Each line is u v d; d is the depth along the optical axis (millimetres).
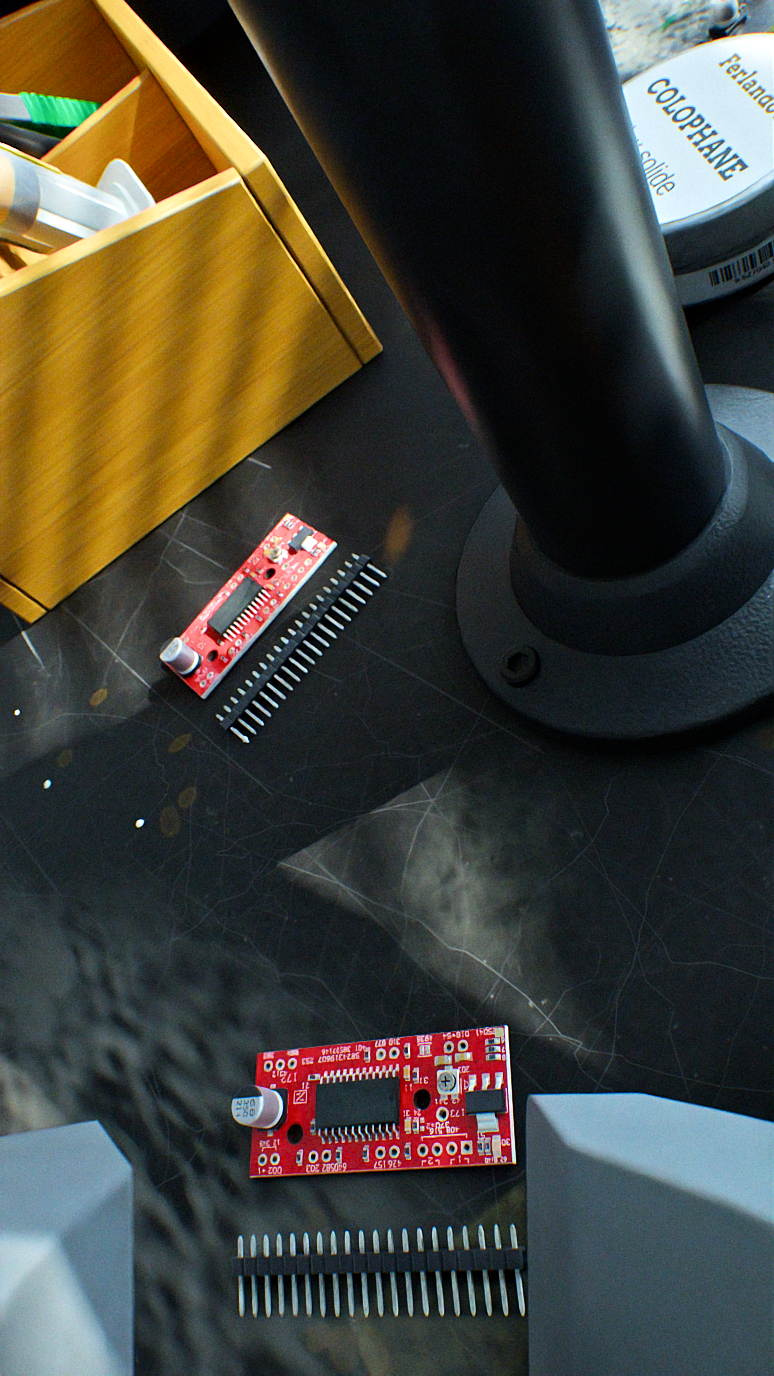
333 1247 150
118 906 207
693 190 195
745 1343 53
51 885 219
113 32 342
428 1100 157
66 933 210
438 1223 147
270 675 214
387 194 105
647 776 165
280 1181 162
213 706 222
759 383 193
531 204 105
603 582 161
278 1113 164
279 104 351
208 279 223
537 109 98
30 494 242
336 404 253
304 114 102
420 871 177
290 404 254
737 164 193
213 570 245
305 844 192
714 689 159
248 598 228
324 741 202
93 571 265
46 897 218
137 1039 188
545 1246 83
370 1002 169
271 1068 170
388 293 266
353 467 238
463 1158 148
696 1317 57
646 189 117
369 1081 158
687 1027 144
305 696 210
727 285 203
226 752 213
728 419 181
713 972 146
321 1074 165
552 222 107
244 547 243
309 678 212
